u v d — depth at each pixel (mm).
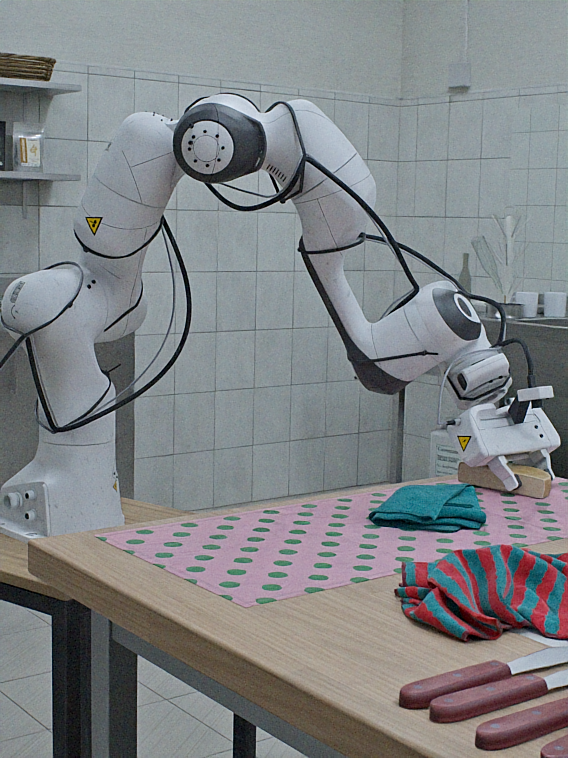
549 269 4778
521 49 4827
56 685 1492
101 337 1693
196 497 4997
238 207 1620
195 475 4980
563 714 861
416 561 1283
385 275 5496
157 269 4749
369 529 1412
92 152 4511
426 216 5334
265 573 1227
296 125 1522
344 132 5247
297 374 5249
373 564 1269
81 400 1657
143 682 3123
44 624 3547
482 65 5005
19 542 1670
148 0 4577
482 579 1113
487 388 1654
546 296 4452
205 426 4982
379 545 1344
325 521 1447
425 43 5270
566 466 4768
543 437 1683
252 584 1188
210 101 1528
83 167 4496
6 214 4330
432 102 5258
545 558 1177
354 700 905
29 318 1576
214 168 1498
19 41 4278
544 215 4781
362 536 1381
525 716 852
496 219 4996
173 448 4901
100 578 1200
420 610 1073
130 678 1325
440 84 5211
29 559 1333
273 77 4979
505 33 4890
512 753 818
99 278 1675
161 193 1593
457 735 846
